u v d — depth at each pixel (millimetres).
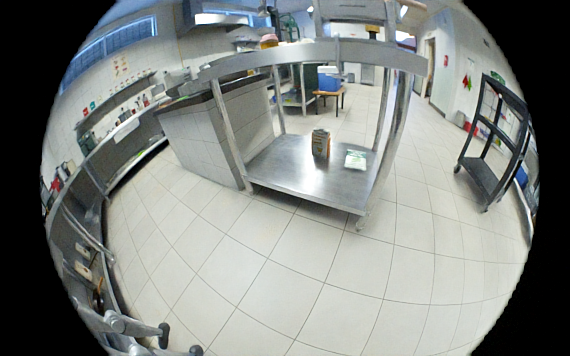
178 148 1149
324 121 1800
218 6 1668
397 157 1161
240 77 754
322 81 1665
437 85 2157
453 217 636
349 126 1654
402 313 380
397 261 577
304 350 356
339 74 306
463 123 1632
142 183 1338
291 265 662
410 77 230
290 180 795
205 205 992
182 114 765
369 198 558
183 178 1269
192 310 476
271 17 546
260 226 839
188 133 879
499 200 462
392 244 649
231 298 548
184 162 1291
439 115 2177
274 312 500
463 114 1516
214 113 686
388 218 766
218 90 544
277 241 763
